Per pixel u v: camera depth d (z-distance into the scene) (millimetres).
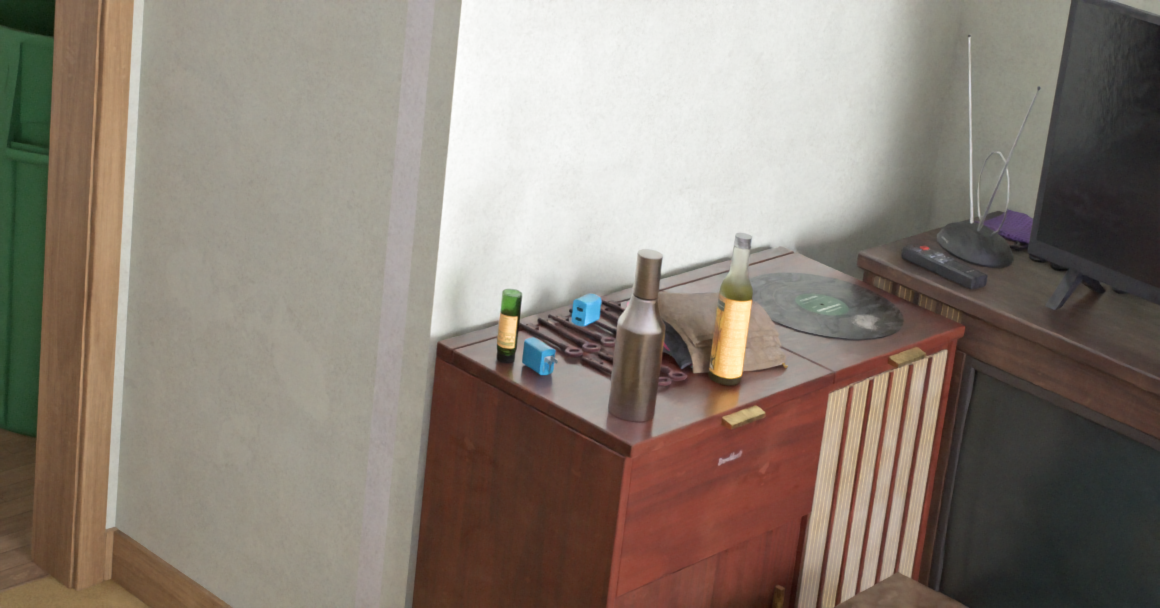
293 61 3784
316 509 3905
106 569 4316
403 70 3606
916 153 4668
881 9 4419
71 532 4247
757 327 3748
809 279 4151
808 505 3823
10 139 4561
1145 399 3860
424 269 3636
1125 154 4007
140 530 4267
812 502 3830
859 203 4550
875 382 3891
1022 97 4581
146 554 4241
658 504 3474
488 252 3704
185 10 3961
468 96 3565
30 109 4601
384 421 3753
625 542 3433
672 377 3601
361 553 3840
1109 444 3924
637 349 3406
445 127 3558
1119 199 4027
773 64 4187
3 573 4295
